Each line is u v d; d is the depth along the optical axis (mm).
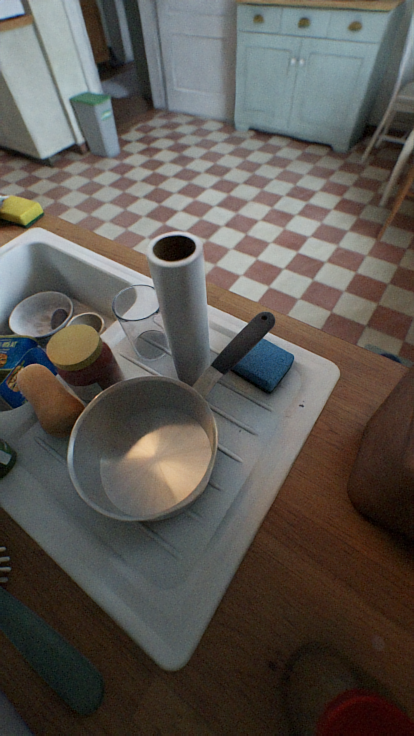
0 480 391
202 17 2684
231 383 462
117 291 636
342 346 486
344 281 1843
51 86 2507
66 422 385
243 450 405
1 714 268
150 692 282
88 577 329
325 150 2782
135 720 273
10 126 2637
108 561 338
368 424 395
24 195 2572
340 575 324
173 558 342
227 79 2931
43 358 536
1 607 288
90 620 312
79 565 336
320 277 1871
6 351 605
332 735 185
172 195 2469
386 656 288
